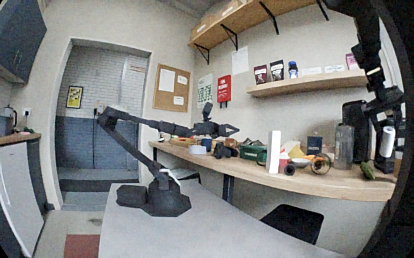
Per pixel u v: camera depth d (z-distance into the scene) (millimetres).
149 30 1524
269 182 411
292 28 849
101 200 1329
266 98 1083
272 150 444
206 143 959
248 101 1228
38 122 683
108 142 2734
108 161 2703
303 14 738
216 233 313
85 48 2188
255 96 1170
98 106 2534
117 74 2848
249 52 1226
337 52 586
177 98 1825
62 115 1959
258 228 323
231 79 1407
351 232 361
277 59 994
